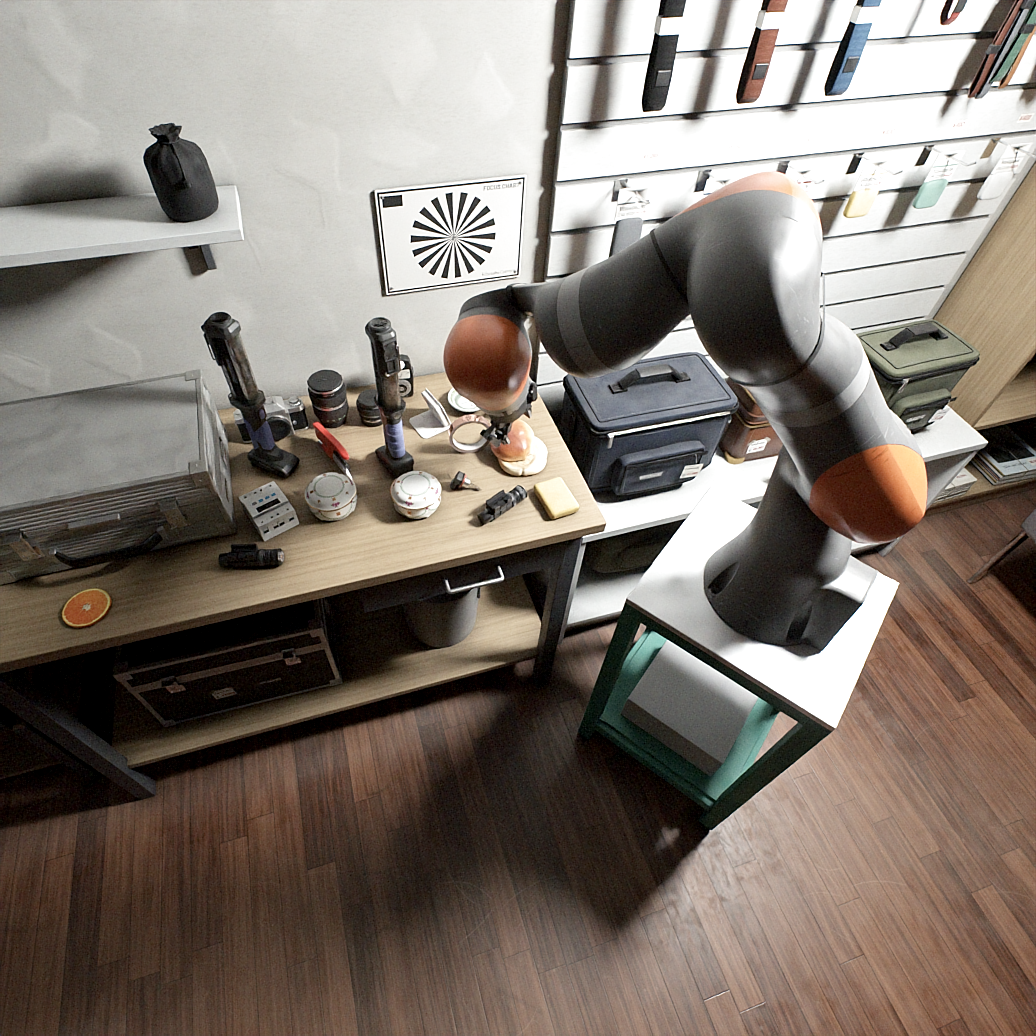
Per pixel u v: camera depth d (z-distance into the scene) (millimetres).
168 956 1444
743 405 1589
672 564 1276
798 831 1650
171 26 914
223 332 1044
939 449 1758
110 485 1043
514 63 1079
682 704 1595
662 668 1655
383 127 1094
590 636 1989
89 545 1112
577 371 826
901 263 1691
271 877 1549
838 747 1791
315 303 1302
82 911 1493
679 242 717
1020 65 1340
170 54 937
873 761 1770
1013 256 1675
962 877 1593
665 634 1219
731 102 1216
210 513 1144
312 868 1563
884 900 1556
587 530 1248
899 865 1606
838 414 786
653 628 1232
